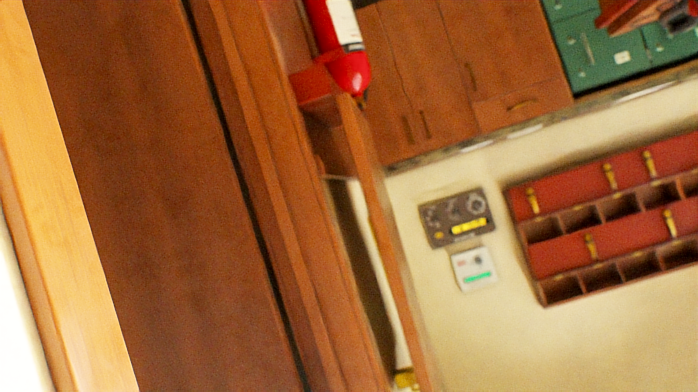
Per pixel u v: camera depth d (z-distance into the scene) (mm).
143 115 1237
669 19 1688
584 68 2951
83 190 1243
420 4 2992
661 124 3245
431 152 2976
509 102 2939
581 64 2953
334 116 1707
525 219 3169
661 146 3100
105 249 1237
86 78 1248
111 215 1237
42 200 307
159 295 1226
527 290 3308
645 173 3107
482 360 3329
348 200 1802
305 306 1232
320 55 2092
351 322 1235
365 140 1494
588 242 3096
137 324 1228
